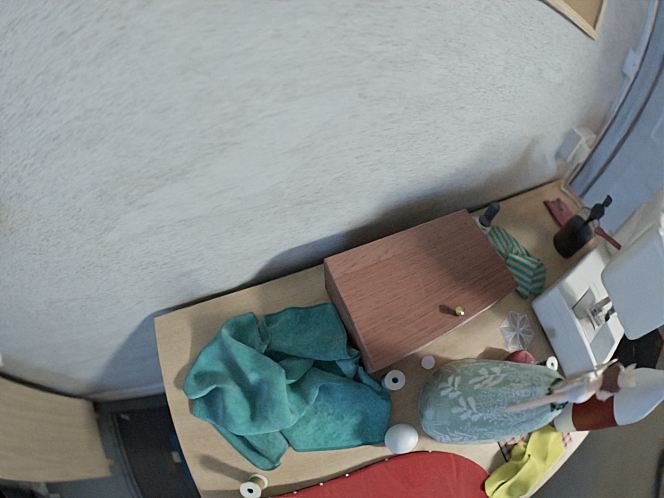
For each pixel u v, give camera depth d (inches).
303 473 9.83
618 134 28.75
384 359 10.34
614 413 5.59
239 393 11.42
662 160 18.61
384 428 10.92
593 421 6.86
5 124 2.41
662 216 5.52
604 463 19.59
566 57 8.44
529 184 21.65
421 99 9.37
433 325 11.14
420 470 9.66
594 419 6.84
